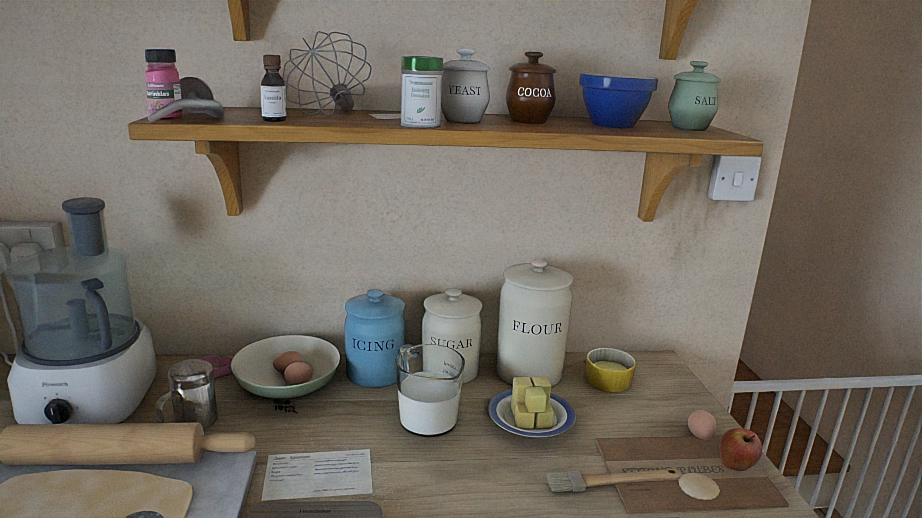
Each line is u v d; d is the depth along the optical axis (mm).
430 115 903
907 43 1825
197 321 1192
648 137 935
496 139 911
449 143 906
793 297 2398
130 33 1007
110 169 1078
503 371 1155
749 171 1177
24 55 999
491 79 1095
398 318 1105
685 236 1237
